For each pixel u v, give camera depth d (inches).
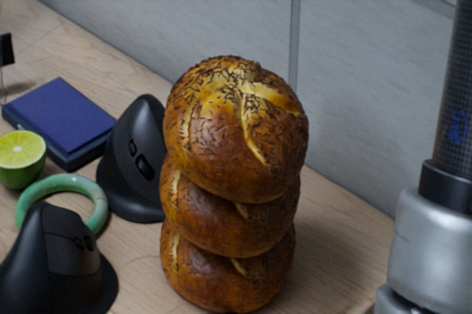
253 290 29.57
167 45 39.50
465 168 17.29
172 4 38.55
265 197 27.55
